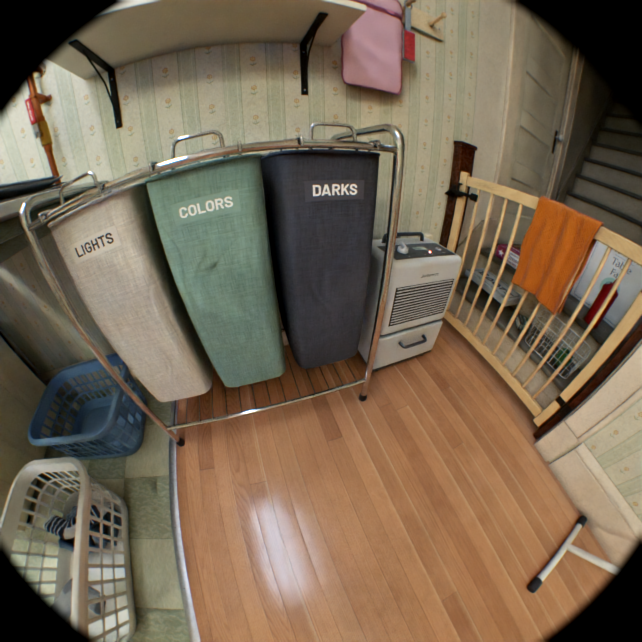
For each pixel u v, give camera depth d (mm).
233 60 337
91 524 330
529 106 569
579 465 384
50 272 236
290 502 571
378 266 683
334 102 508
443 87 499
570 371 562
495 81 467
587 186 857
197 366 559
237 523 508
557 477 463
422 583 345
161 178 267
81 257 273
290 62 384
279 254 498
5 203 140
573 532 286
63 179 340
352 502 568
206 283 420
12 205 156
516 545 350
